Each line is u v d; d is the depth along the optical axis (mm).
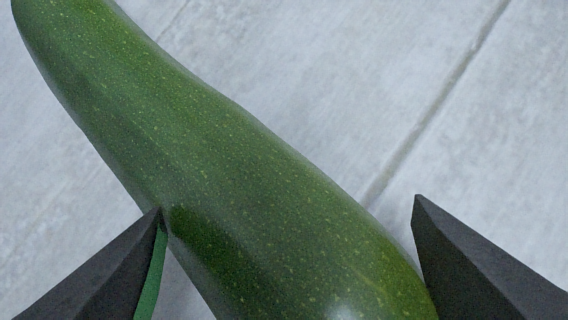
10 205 153
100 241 147
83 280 76
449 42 154
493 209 140
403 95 151
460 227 86
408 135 148
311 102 153
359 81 154
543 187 140
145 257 91
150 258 94
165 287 142
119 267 81
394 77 153
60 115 160
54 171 155
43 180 154
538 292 67
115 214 149
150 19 166
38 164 156
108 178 152
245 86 157
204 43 162
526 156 143
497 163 143
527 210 139
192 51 162
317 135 150
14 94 163
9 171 156
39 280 146
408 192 143
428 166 145
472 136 146
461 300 81
